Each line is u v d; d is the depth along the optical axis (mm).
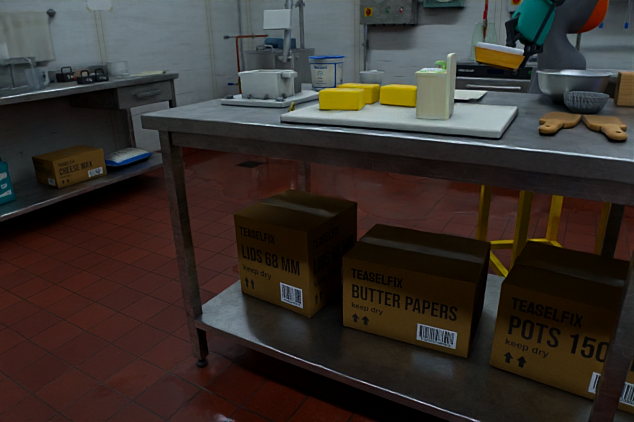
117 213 2966
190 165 4019
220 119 1123
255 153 1139
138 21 3671
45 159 2830
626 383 1025
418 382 1183
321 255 1459
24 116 3014
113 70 3323
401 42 3956
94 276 2175
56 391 1446
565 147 781
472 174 884
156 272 2203
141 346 1668
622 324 817
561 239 2414
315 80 1625
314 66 1606
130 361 1589
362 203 3013
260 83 1322
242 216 1503
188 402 1403
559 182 807
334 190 3273
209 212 2937
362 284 1342
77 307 1920
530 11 1127
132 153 3345
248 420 1332
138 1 3636
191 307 1465
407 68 4004
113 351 1641
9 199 2625
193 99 4348
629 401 1032
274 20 1352
